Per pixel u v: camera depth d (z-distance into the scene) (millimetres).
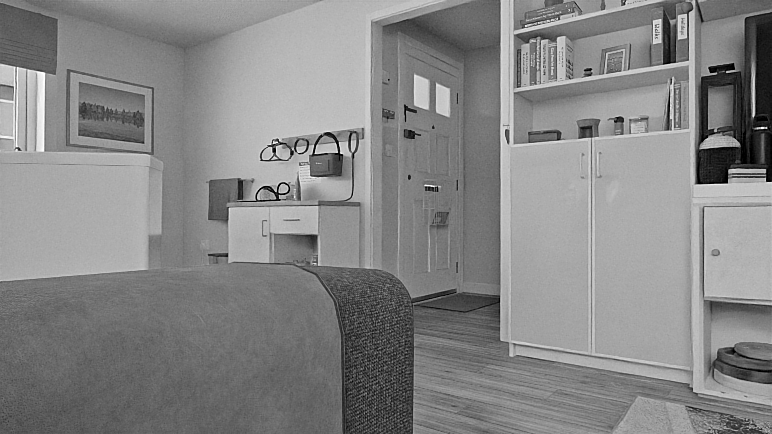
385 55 3823
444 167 4544
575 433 1629
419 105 4238
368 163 3439
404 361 519
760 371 1924
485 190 4687
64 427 259
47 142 3873
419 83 4238
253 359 355
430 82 4342
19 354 253
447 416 1768
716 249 1854
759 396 1860
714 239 1879
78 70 4050
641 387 2078
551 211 2412
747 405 1879
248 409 351
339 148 3499
